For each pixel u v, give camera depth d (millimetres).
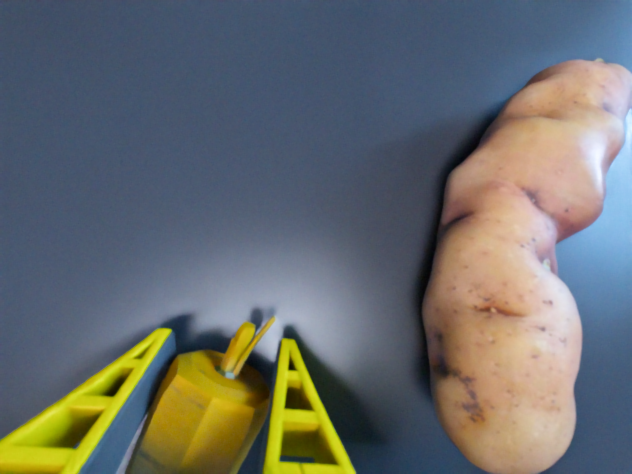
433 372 99
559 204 88
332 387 113
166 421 81
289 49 127
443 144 126
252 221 118
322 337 114
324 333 115
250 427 84
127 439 75
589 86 93
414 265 120
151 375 85
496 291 84
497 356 78
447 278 94
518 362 76
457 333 86
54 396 106
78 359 108
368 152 124
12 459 60
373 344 115
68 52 120
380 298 118
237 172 119
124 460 105
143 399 82
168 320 112
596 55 136
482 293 86
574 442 116
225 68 124
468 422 84
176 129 120
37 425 66
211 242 116
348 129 124
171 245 115
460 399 86
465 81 130
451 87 130
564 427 77
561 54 135
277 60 126
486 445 80
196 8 126
